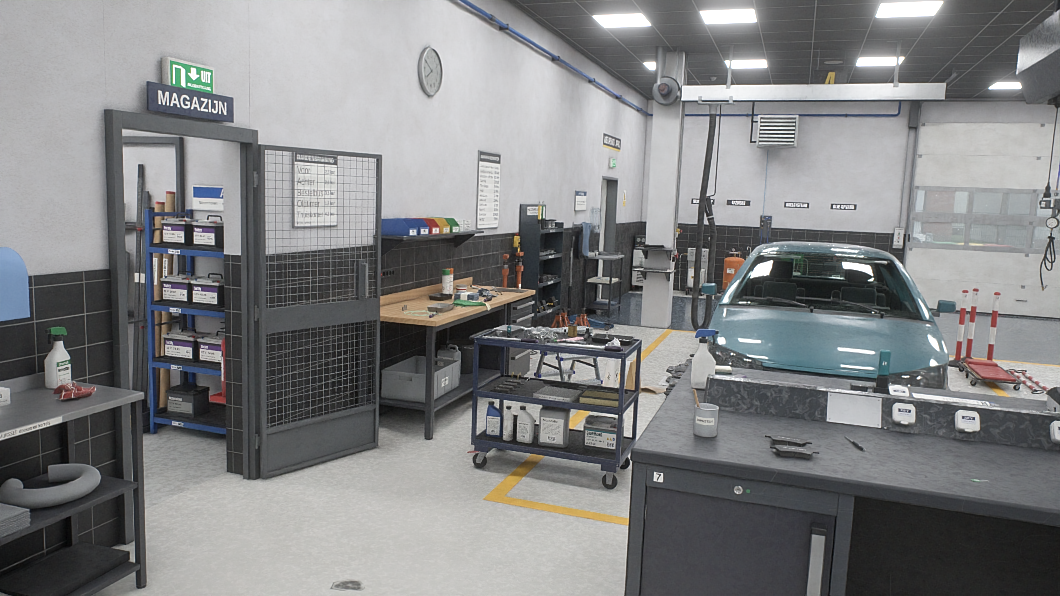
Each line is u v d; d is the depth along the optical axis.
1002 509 2.175
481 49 7.595
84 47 3.452
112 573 3.314
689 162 15.494
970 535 2.805
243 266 4.580
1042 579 2.742
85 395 3.235
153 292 5.426
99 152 3.568
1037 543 2.735
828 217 14.735
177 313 5.878
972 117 13.756
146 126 3.747
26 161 3.236
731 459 2.449
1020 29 8.557
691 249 15.105
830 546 2.367
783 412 2.972
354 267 5.182
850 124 14.432
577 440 5.129
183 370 5.375
